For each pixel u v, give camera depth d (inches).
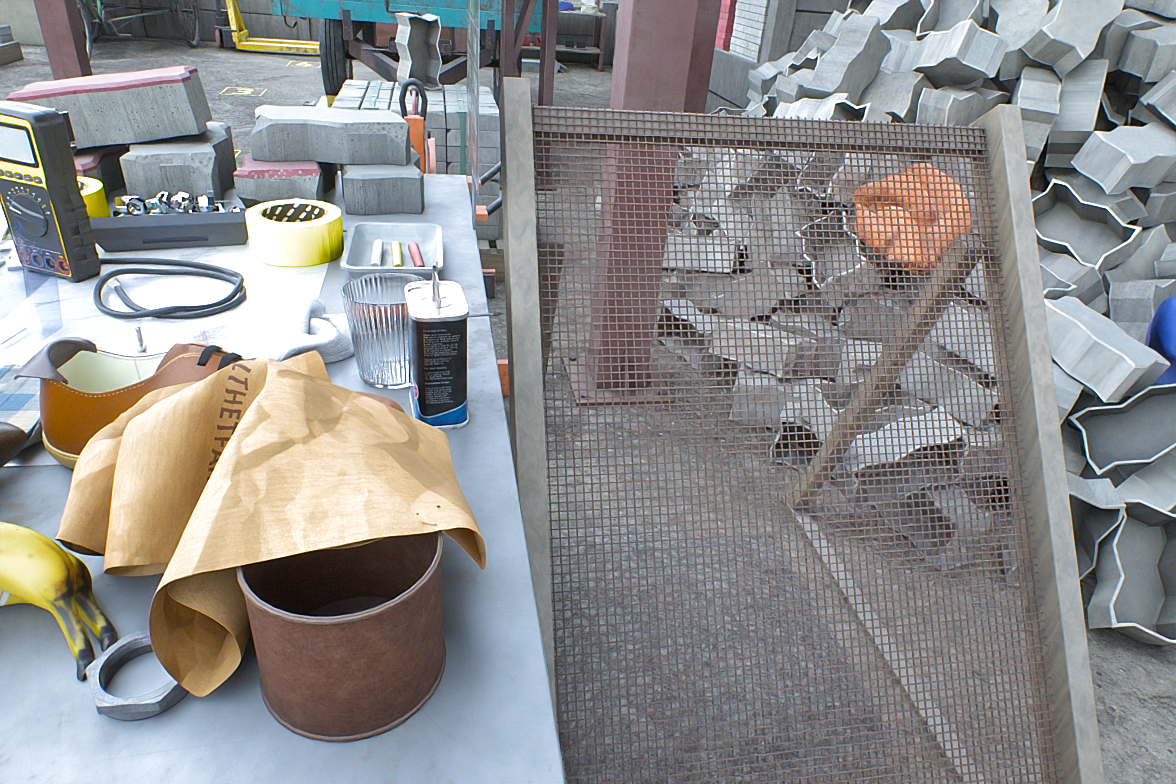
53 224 32.16
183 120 42.60
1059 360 71.06
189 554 14.80
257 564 16.02
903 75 91.96
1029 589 45.69
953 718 54.97
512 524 21.88
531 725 16.29
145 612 18.12
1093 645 62.17
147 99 41.59
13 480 21.88
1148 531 65.54
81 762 14.83
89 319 30.69
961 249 48.00
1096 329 69.20
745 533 71.06
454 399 25.34
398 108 108.04
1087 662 44.23
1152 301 75.22
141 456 17.40
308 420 17.50
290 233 36.12
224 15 303.95
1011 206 47.43
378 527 15.65
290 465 16.46
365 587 18.72
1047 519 45.17
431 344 24.09
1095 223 82.72
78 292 32.76
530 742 15.94
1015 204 47.46
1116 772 52.16
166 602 15.74
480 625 18.56
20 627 17.48
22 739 15.15
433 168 90.72
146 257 36.64
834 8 177.59
